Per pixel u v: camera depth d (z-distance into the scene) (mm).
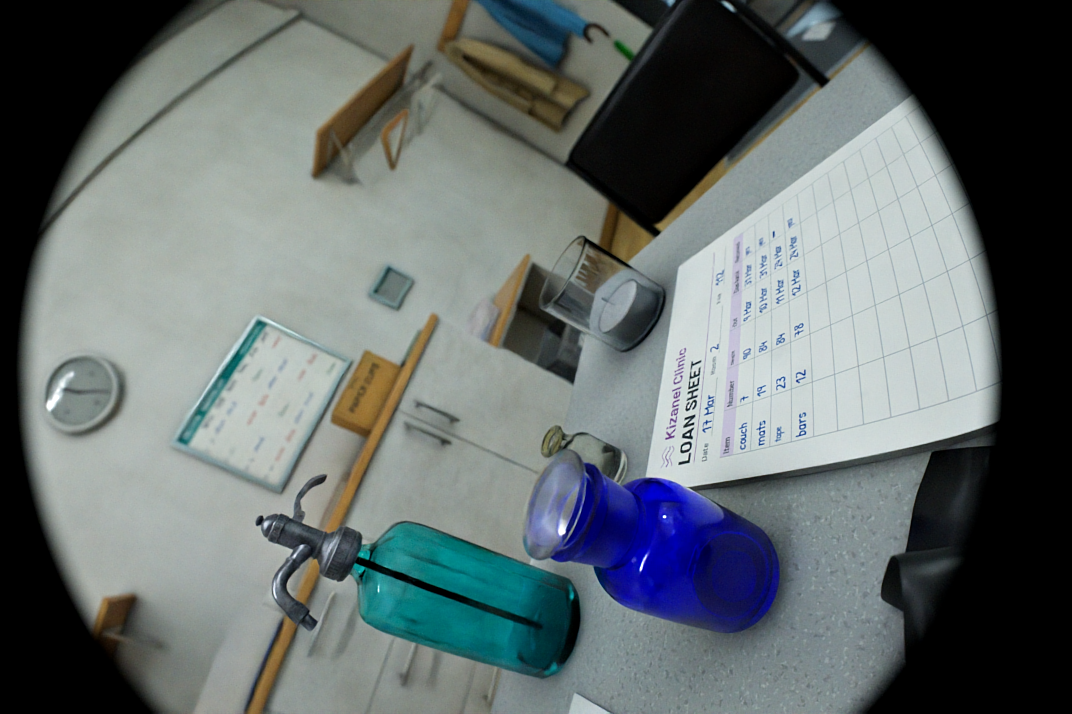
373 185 2282
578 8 2186
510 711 305
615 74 2441
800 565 172
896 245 184
